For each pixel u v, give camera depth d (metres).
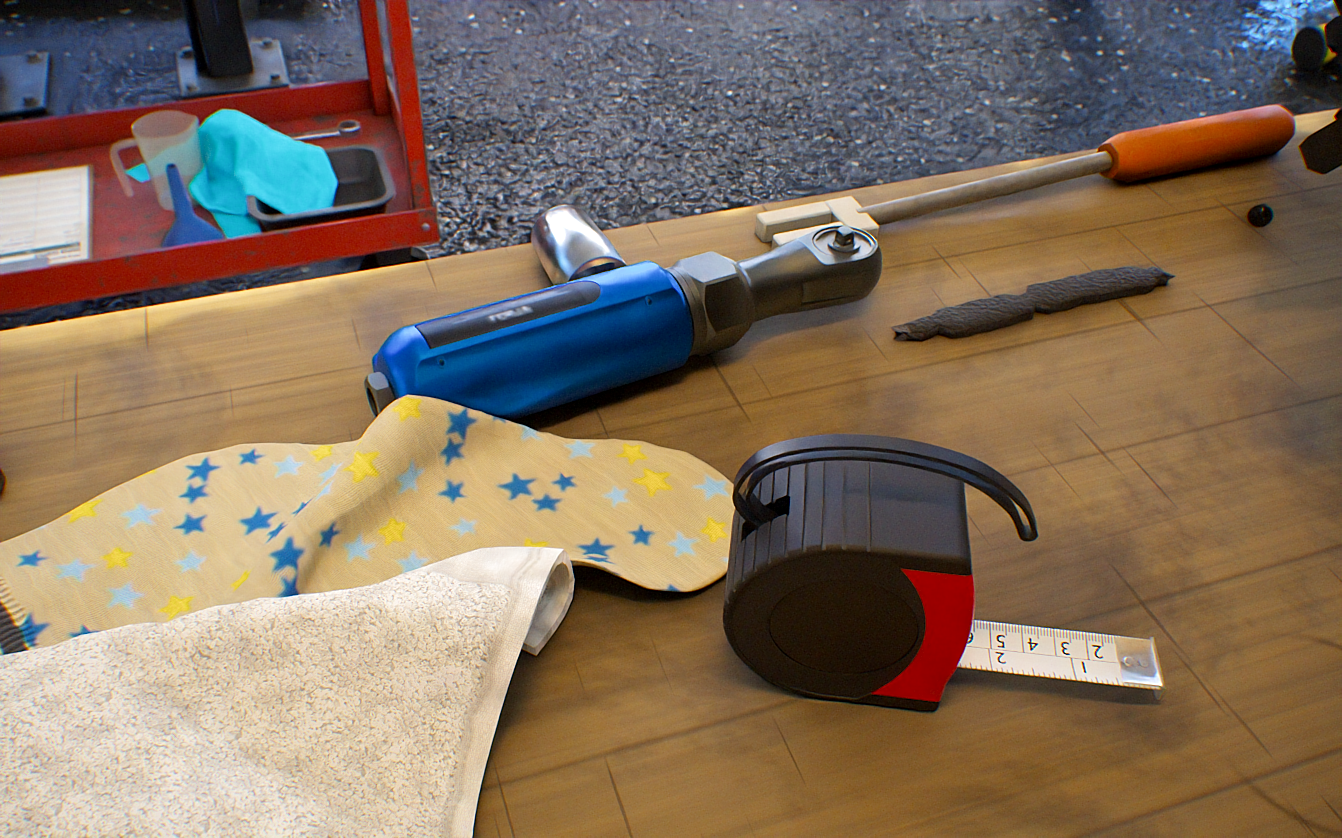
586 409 0.466
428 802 0.330
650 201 2.251
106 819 0.288
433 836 0.319
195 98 2.488
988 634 0.378
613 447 0.445
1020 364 0.493
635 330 0.448
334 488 0.395
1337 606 0.403
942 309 0.510
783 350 0.496
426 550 0.406
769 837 0.336
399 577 0.352
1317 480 0.448
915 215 0.564
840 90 2.602
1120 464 0.451
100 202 1.908
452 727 0.342
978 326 0.504
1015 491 0.328
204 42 2.484
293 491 0.423
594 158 2.361
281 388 0.470
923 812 0.343
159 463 0.437
